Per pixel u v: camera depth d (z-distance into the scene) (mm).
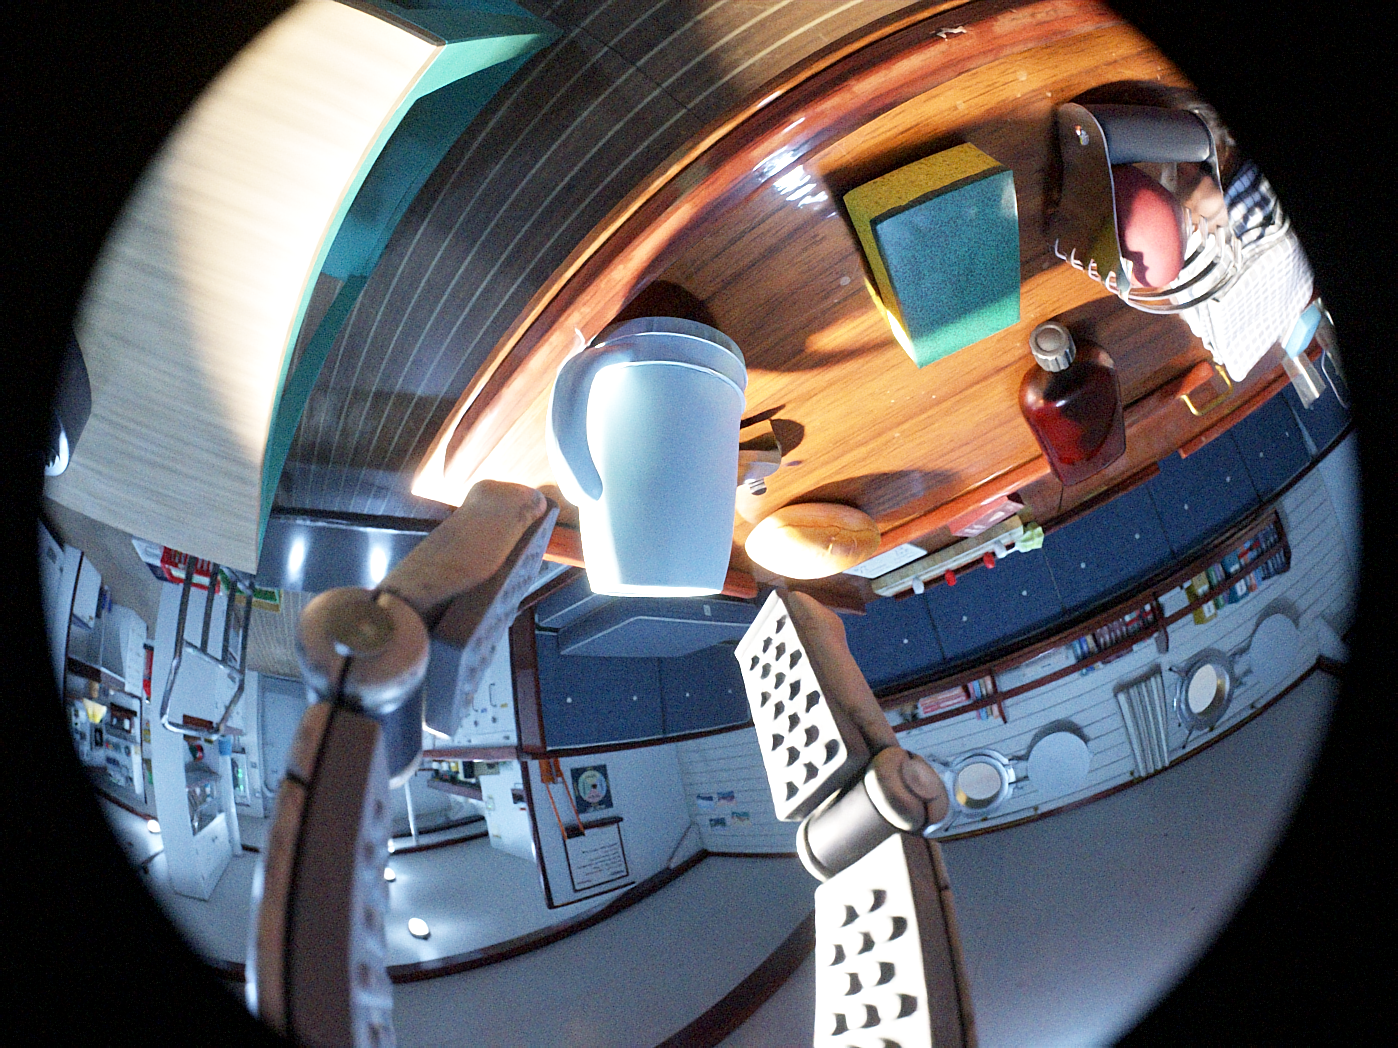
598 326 163
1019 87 85
